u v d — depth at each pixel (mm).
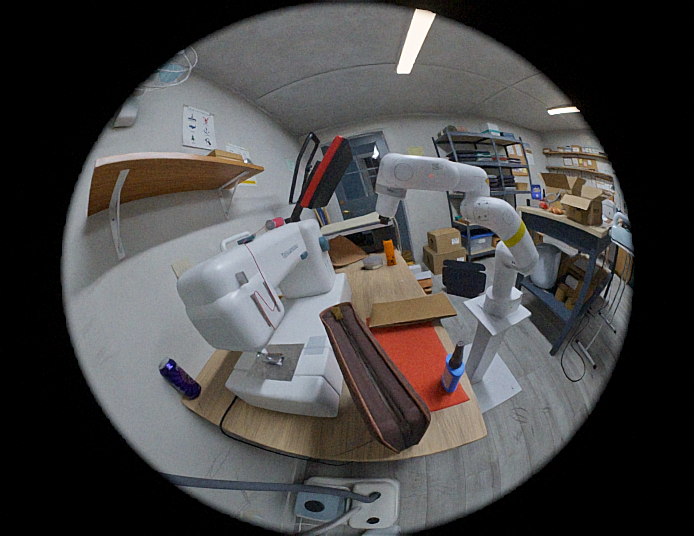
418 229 2194
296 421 195
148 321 219
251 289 170
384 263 707
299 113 1169
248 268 177
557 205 517
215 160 319
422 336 309
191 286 134
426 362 251
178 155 194
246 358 253
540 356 540
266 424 188
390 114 1528
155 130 157
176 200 345
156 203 267
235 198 656
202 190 458
